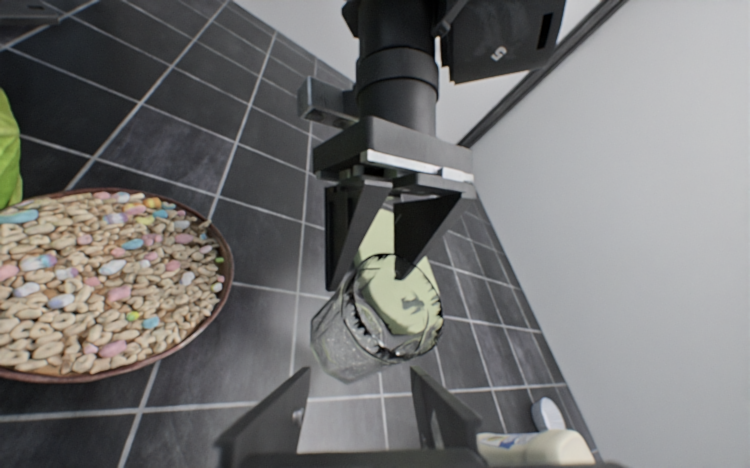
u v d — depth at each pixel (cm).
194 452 20.0
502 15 14.3
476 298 55.2
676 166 52.8
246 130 42.2
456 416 6.6
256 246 32.3
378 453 5.7
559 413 46.5
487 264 67.0
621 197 58.9
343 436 26.6
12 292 14.9
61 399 17.8
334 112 21.7
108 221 19.0
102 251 18.2
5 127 16.3
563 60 79.0
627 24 67.5
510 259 76.5
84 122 28.4
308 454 5.6
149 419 19.6
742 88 48.4
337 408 27.7
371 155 13.6
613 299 55.3
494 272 66.8
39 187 23.2
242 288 28.6
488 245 73.8
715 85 51.4
